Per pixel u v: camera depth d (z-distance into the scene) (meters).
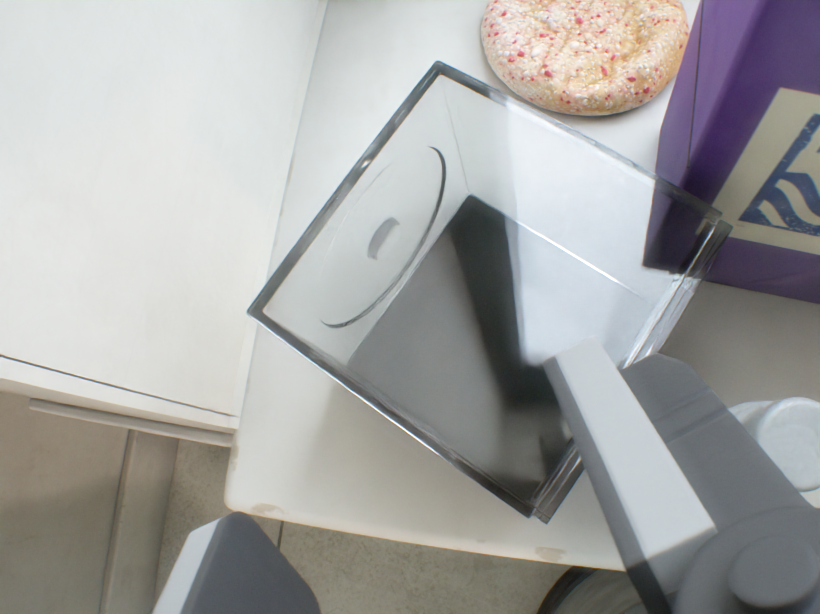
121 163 0.153
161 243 0.174
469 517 0.201
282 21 0.231
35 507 0.574
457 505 0.202
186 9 0.170
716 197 0.149
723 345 0.200
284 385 0.222
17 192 0.120
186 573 0.072
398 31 0.250
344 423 0.215
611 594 0.497
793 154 0.122
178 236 0.182
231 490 0.216
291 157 0.245
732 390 0.196
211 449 0.801
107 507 0.687
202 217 0.194
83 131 0.138
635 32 0.222
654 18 0.217
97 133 0.142
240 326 0.226
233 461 0.219
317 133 0.245
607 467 0.051
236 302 0.221
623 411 0.057
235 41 0.200
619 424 0.055
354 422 0.215
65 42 0.127
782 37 0.092
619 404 0.058
